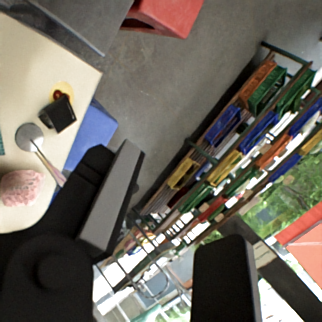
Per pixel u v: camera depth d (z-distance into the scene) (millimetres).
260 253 2372
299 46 1591
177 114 1528
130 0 222
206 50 1117
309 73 1139
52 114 297
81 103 326
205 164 2436
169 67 1096
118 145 1441
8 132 293
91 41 248
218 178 1849
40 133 323
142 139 1544
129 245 3247
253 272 56
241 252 59
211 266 67
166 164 2140
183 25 511
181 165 2048
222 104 1773
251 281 53
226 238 68
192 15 493
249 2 920
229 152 1672
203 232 2554
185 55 1075
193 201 2000
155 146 1731
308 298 2054
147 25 652
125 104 1162
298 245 3291
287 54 1190
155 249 2452
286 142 1559
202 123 1861
